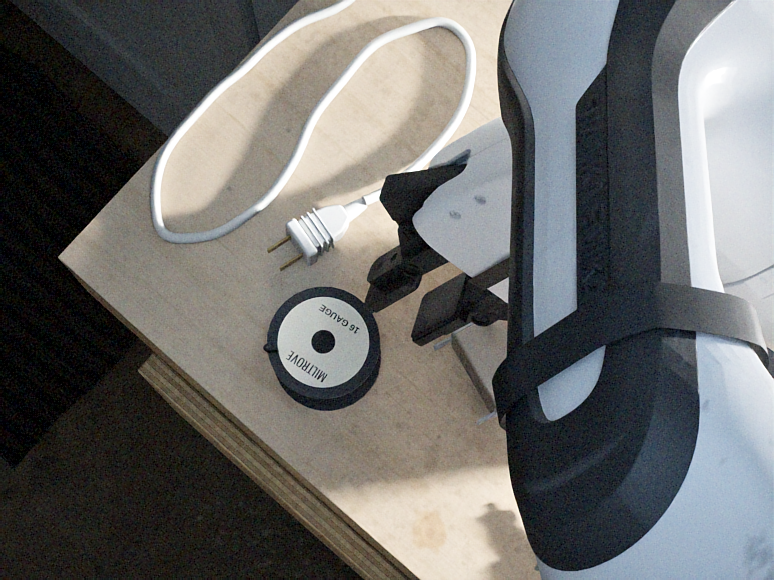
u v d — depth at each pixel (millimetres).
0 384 1948
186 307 901
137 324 899
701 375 383
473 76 927
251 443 975
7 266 1984
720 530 361
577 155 446
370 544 962
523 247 447
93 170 2008
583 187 435
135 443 1937
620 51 461
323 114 927
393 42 937
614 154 433
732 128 488
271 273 905
